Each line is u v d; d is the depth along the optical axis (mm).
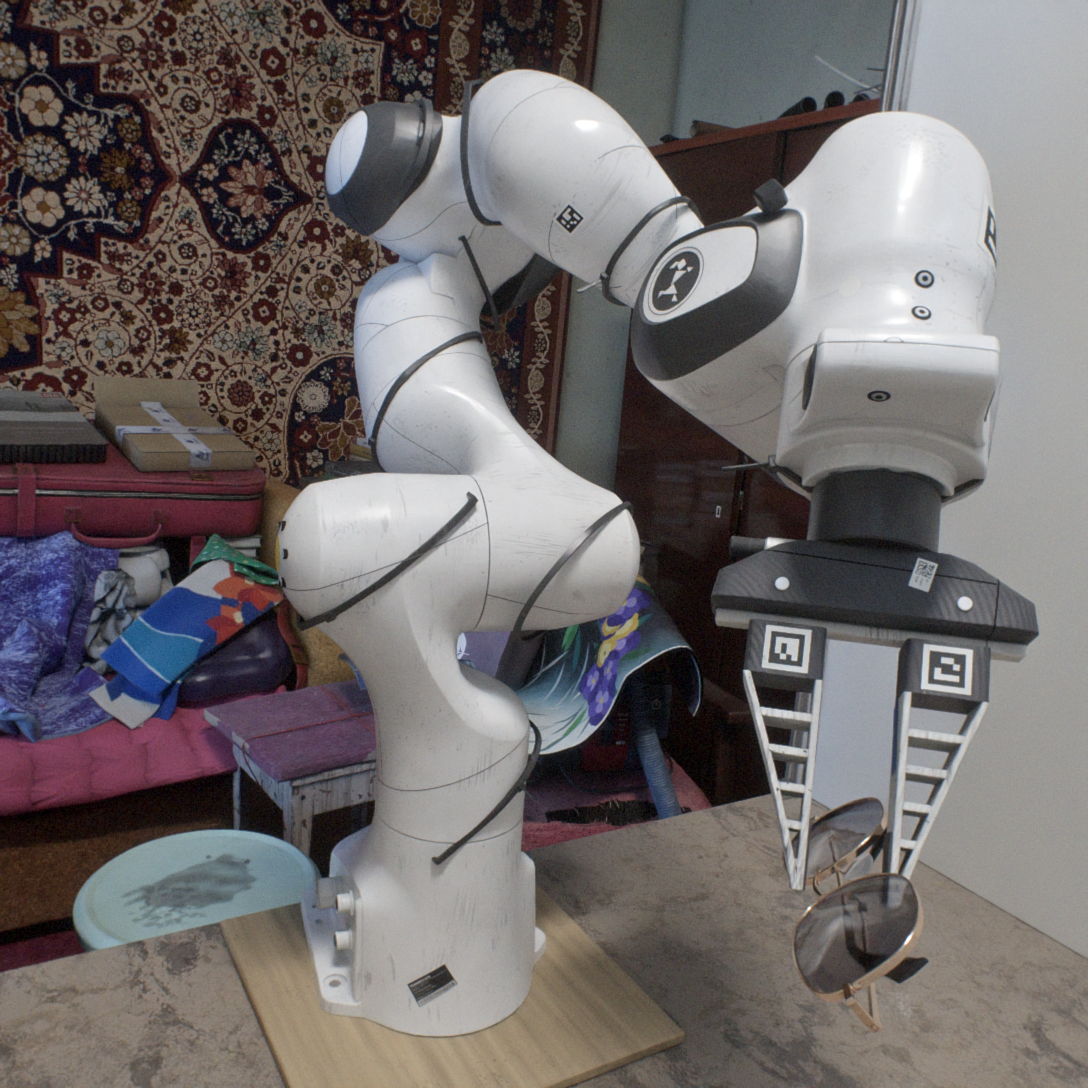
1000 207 890
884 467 395
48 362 2387
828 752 1095
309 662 2012
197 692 1875
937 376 345
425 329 741
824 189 449
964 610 379
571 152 624
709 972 788
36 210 2306
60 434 2055
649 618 1590
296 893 1295
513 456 680
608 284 657
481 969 687
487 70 2801
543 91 660
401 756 660
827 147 464
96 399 2287
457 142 729
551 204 635
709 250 470
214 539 2108
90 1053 651
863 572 393
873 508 392
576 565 649
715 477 2169
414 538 610
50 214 2322
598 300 3187
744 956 813
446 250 789
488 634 1691
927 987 791
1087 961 845
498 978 698
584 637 1687
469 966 683
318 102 2586
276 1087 634
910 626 390
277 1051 653
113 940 1163
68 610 1916
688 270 476
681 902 886
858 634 398
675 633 1556
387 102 748
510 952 708
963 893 940
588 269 661
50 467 1996
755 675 399
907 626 391
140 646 1878
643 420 2411
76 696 1855
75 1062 642
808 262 441
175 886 1292
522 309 3029
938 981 800
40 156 2286
